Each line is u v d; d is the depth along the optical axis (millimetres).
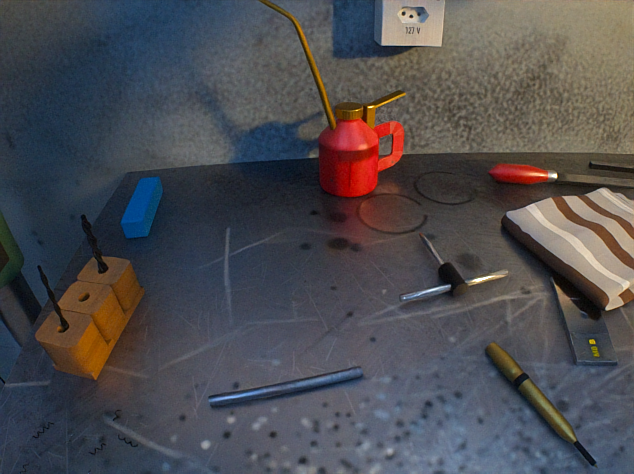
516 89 520
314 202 464
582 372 261
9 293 478
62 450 215
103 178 553
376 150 452
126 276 314
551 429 228
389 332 308
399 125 481
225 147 545
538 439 223
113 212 458
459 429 236
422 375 273
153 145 532
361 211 447
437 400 256
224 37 457
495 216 435
